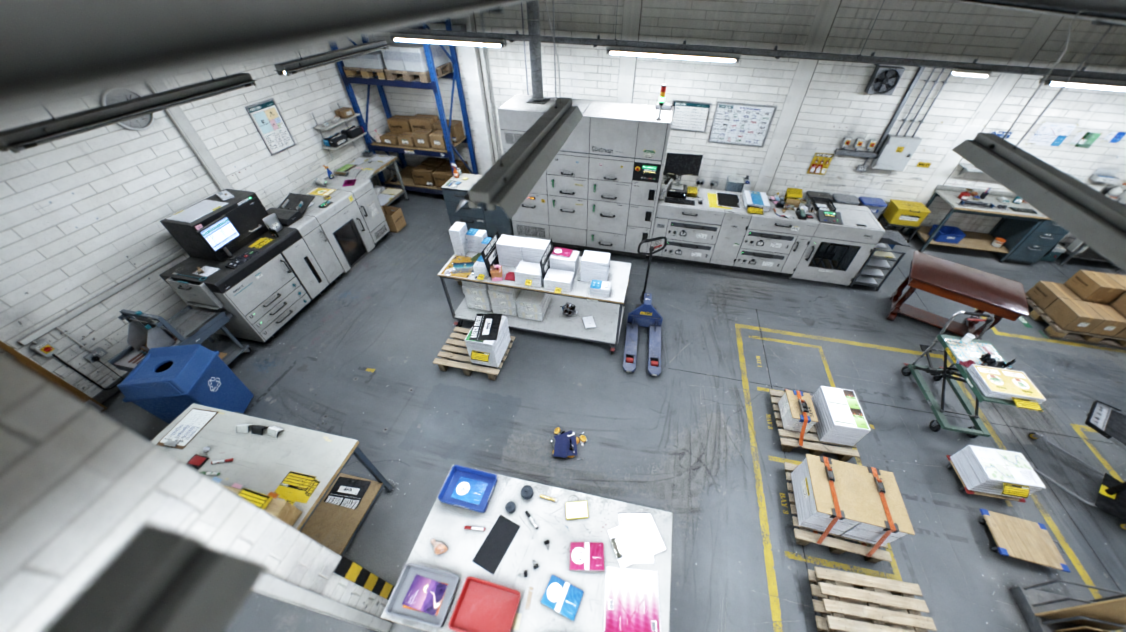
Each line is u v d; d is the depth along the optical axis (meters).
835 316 5.184
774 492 3.418
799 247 5.370
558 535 2.367
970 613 2.792
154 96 2.437
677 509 3.292
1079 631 2.541
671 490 3.411
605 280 4.153
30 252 3.294
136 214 3.956
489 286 4.478
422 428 3.801
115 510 1.054
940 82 5.339
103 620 0.522
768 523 3.225
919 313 5.123
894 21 5.007
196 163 4.411
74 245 3.550
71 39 0.432
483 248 4.437
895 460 3.668
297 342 4.602
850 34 5.187
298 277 4.789
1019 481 3.158
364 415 3.892
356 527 2.938
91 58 0.449
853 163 6.281
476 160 7.624
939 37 5.023
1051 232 5.783
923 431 3.908
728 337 4.840
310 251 4.912
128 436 1.059
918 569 2.996
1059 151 5.596
